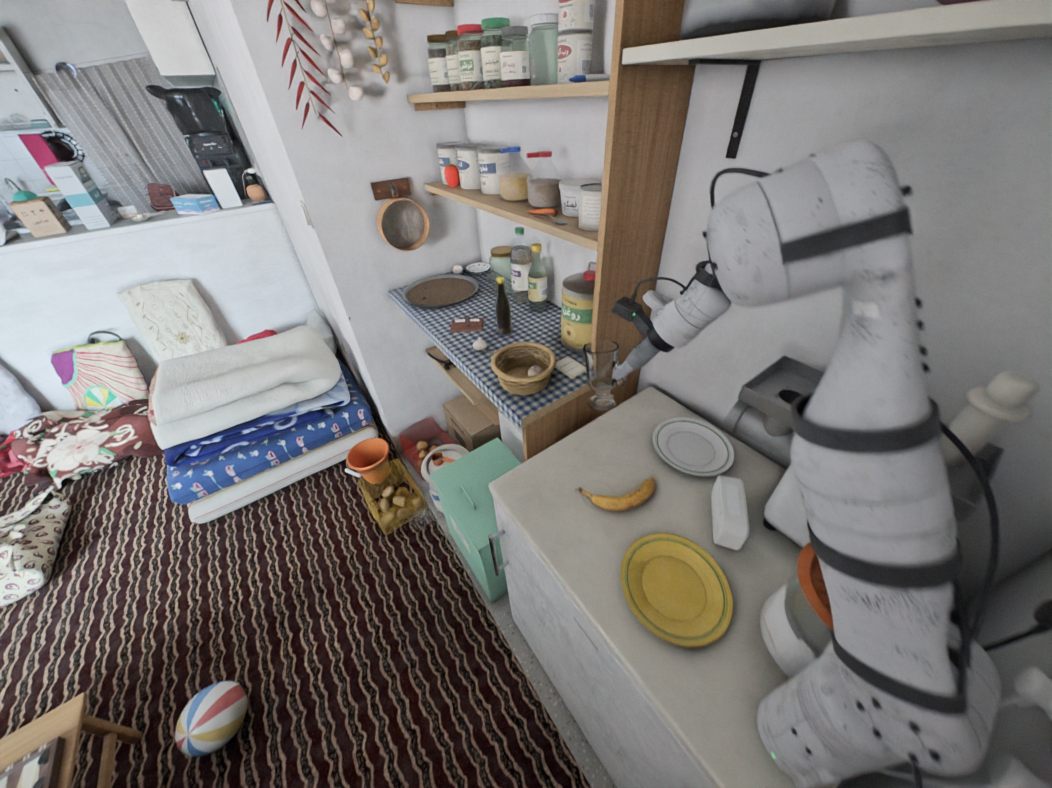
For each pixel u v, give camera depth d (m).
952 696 0.271
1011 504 0.584
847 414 0.262
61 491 1.904
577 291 1.018
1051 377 0.503
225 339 2.627
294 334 1.890
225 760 1.092
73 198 2.044
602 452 0.920
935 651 0.270
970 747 0.274
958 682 0.278
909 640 0.276
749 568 0.686
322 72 1.088
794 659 0.528
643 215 0.826
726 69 0.675
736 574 0.678
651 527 0.758
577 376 1.040
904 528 0.255
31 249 1.996
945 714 0.274
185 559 1.593
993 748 0.405
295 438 1.760
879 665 0.298
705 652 0.586
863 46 0.451
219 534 1.682
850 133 0.575
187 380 1.607
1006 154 0.465
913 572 0.259
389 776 1.057
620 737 0.771
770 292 0.257
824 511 0.288
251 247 2.568
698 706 0.534
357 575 1.515
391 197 1.384
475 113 1.355
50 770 0.857
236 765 1.083
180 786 1.052
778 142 0.654
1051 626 0.382
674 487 0.832
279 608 1.425
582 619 0.676
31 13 2.838
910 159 0.534
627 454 0.912
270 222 2.565
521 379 0.920
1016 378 0.464
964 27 0.331
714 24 0.490
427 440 2.102
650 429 0.976
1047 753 0.346
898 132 0.533
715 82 0.698
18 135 2.897
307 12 1.040
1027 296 0.494
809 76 0.588
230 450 1.674
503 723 1.140
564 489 0.838
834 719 0.378
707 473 0.838
